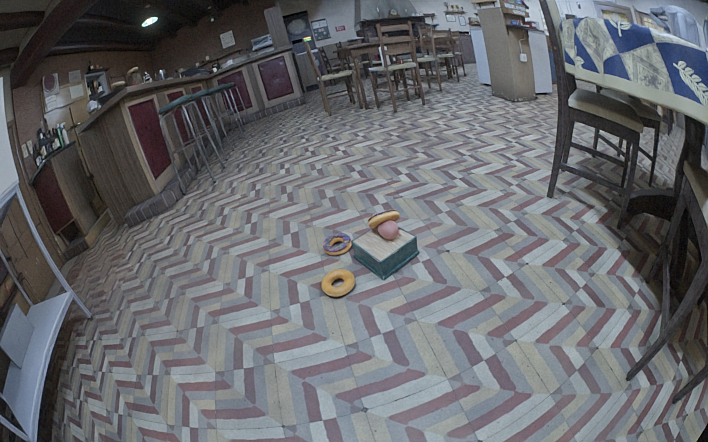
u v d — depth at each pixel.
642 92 0.192
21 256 0.866
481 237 0.859
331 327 0.715
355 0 5.158
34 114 1.058
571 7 2.538
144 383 0.568
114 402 0.460
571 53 0.465
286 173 1.748
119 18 1.972
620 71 0.234
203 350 0.700
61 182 1.422
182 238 1.363
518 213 0.900
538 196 0.944
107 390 0.499
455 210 1.020
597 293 0.486
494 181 1.121
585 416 0.228
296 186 1.539
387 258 0.795
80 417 0.308
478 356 0.522
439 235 0.927
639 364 0.182
